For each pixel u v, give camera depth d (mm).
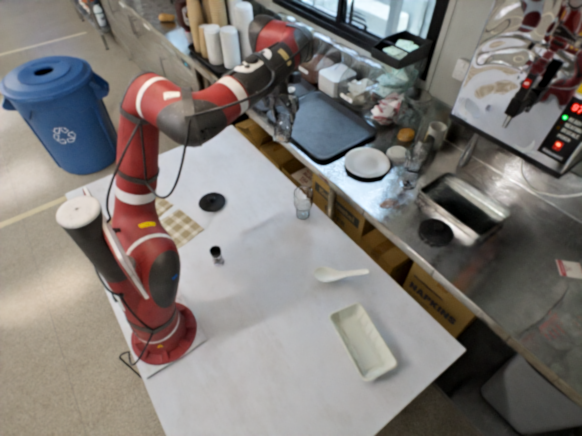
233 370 1088
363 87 1715
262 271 1313
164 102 740
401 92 1565
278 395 1039
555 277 1142
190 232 1437
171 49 2401
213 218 1485
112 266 789
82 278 2219
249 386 1057
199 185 1614
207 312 1213
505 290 1116
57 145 2589
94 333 1987
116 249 690
